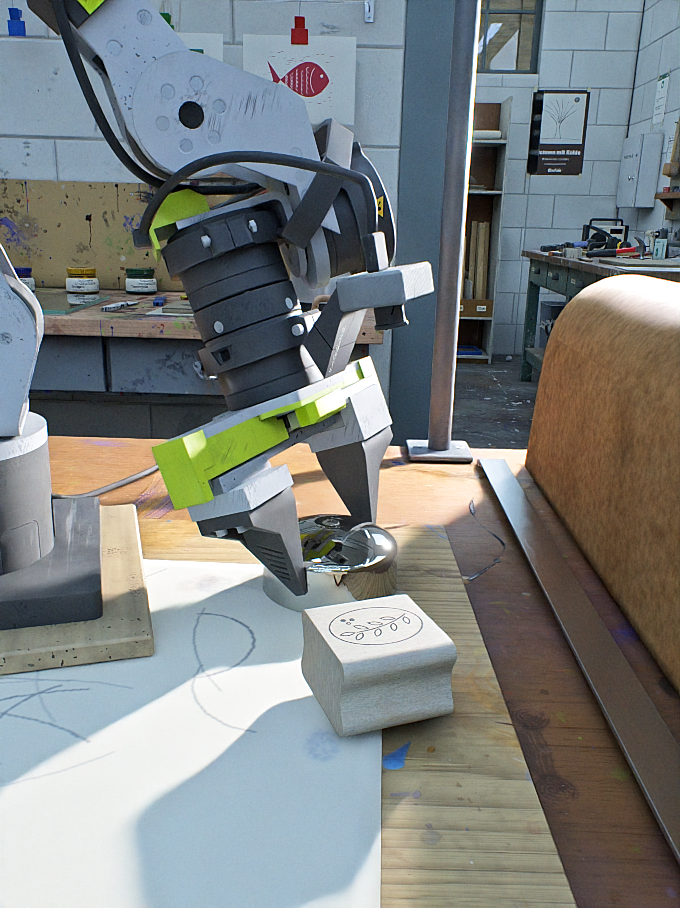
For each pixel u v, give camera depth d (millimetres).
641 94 5842
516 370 5993
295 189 408
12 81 2230
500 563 535
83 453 752
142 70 374
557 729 363
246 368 420
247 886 259
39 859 268
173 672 376
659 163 5427
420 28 2167
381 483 688
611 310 568
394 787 306
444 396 748
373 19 2165
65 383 1843
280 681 371
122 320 1757
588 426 538
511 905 255
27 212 2322
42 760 315
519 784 309
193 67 375
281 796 299
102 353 1822
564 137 6117
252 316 415
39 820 285
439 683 335
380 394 502
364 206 420
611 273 3521
